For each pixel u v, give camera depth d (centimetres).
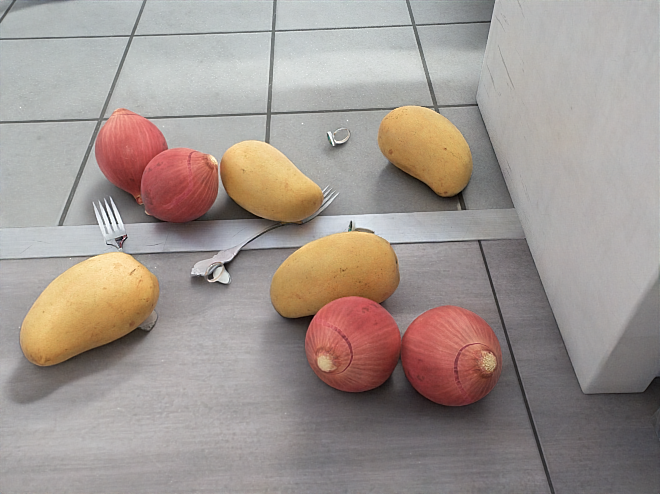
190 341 48.7
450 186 56.8
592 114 41.0
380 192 60.4
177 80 75.7
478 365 38.3
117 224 57.9
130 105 72.1
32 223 58.6
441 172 56.7
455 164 56.6
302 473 41.0
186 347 48.3
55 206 60.2
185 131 68.3
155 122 69.6
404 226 56.7
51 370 47.2
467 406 44.1
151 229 57.3
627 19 36.2
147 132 57.5
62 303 44.8
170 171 52.8
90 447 42.8
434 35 81.7
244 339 48.6
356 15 86.3
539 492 39.8
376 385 42.2
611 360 40.9
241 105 71.6
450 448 42.0
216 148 66.0
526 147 54.1
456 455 41.6
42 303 45.4
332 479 40.7
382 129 59.3
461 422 43.3
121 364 47.4
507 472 40.8
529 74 52.8
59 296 45.1
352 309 41.7
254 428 43.4
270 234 56.4
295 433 43.0
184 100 72.6
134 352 48.1
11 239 56.9
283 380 46.0
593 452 41.6
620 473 40.6
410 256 54.3
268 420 43.8
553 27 47.2
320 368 40.5
